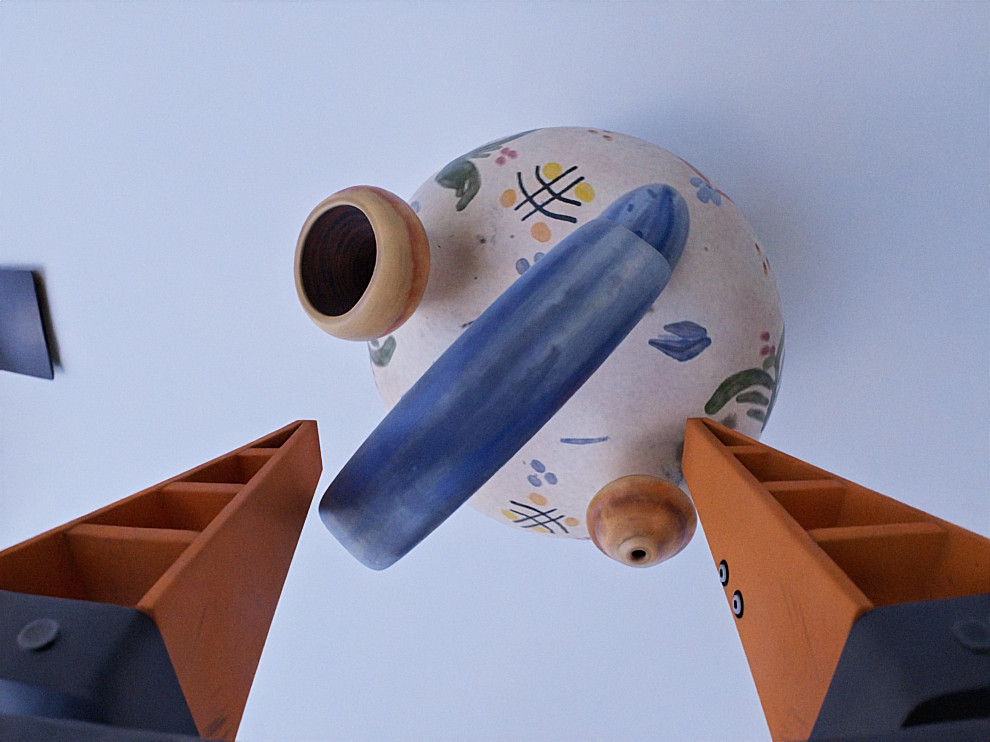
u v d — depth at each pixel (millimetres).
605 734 292
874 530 75
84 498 376
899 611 58
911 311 189
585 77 200
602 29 193
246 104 245
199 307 288
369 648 326
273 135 246
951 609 57
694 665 261
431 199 148
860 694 56
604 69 198
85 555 77
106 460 353
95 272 306
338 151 238
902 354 194
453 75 214
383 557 107
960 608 57
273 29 230
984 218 172
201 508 92
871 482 211
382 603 310
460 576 287
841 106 177
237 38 237
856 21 167
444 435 91
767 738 261
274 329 277
